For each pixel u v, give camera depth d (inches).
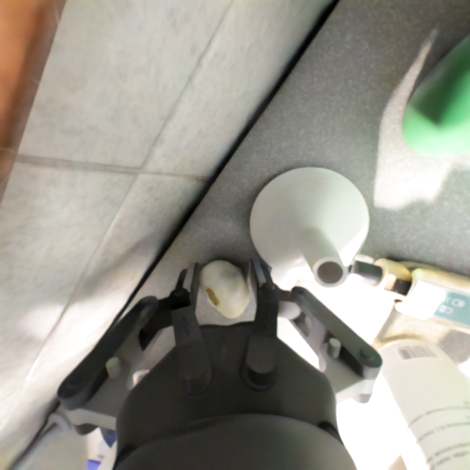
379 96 5.54
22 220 2.65
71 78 2.05
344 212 5.09
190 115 4.04
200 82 3.63
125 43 2.23
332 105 5.83
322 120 5.96
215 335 4.03
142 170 4.11
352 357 3.55
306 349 7.56
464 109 3.61
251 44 4.10
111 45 2.14
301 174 5.93
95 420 3.17
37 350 5.53
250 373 3.11
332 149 6.05
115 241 4.99
